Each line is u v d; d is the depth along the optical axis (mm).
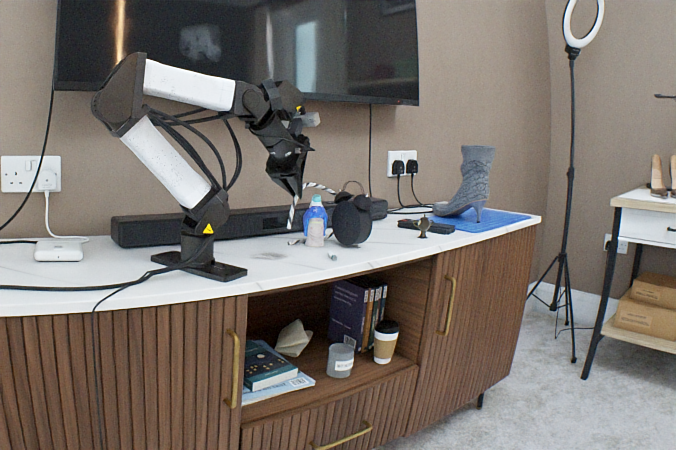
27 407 677
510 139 1887
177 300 769
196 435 798
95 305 706
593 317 1699
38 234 1128
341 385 989
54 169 1133
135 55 817
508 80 1874
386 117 1546
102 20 1058
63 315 703
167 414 773
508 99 1874
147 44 1101
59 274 836
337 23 1310
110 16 1065
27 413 676
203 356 797
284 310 1370
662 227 1068
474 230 1127
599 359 1381
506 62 1867
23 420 674
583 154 1879
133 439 752
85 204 1173
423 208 1521
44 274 829
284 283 849
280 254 1010
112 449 733
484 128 1791
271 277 850
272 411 899
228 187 896
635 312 1208
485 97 1791
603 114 1762
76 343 710
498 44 1838
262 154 1360
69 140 1154
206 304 796
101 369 729
